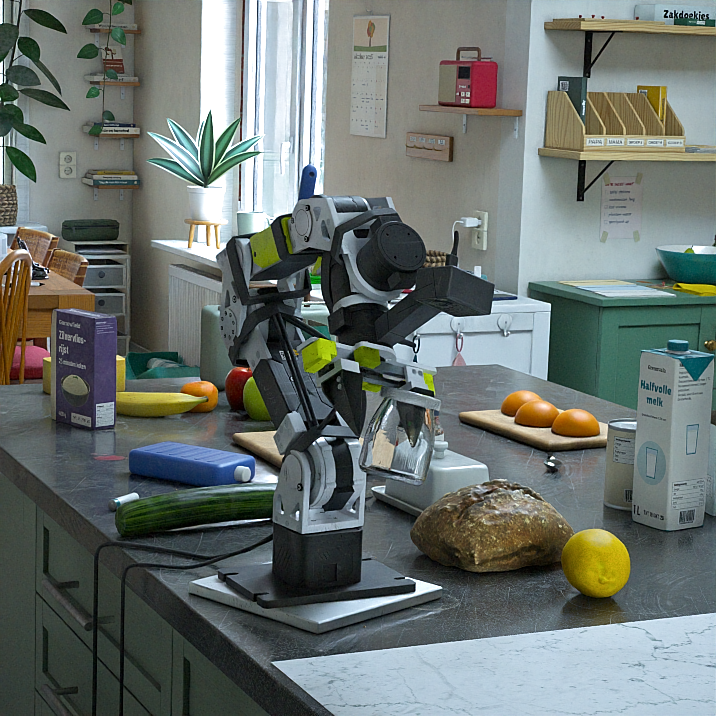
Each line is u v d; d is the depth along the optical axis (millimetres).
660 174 5678
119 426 2857
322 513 1982
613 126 5382
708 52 5680
